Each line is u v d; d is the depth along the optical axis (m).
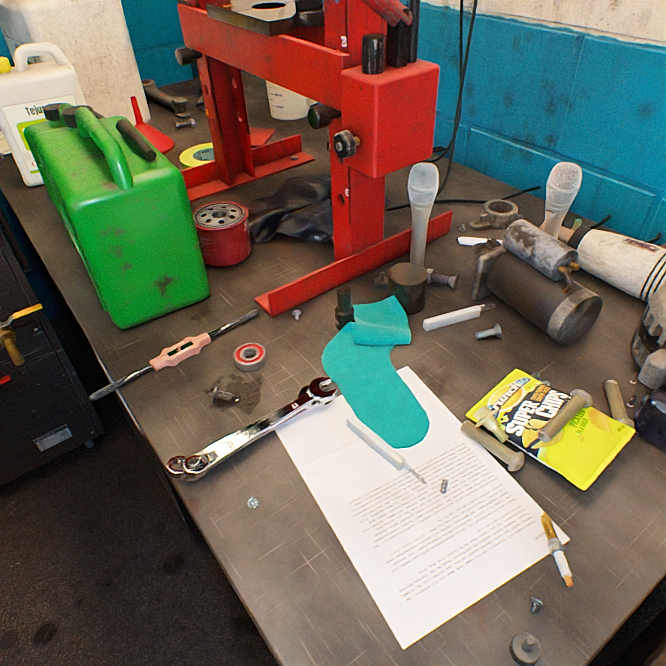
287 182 1.159
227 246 0.918
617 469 0.609
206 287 0.859
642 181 0.948
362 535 0.560
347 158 0.731
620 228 1.020
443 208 1.085
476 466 0.619
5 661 1.218
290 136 1.412
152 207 0.730
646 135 0.910
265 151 1.252
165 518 1.477
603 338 0.775
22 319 1.262
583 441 0.592
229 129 1.161
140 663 1.205
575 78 0.967
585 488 0.565
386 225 1.042
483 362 0.747
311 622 0.497
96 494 1.543
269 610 0.507
